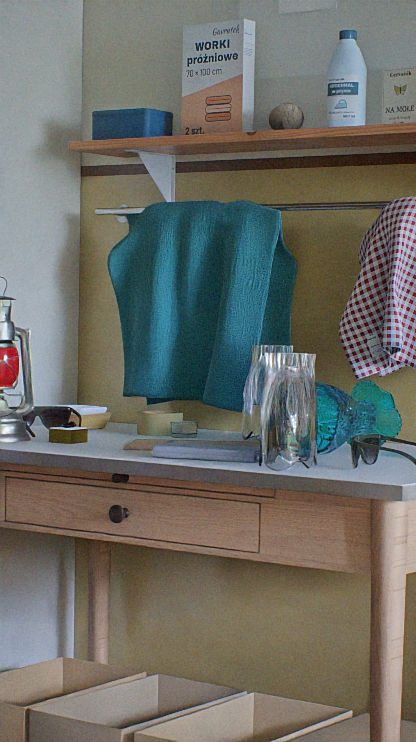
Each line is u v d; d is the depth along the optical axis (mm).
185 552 3750
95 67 3874
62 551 3905
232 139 3403
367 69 3440
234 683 3677
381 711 2683
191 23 3706
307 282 3539
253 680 3647
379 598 2677
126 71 3819
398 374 3413
